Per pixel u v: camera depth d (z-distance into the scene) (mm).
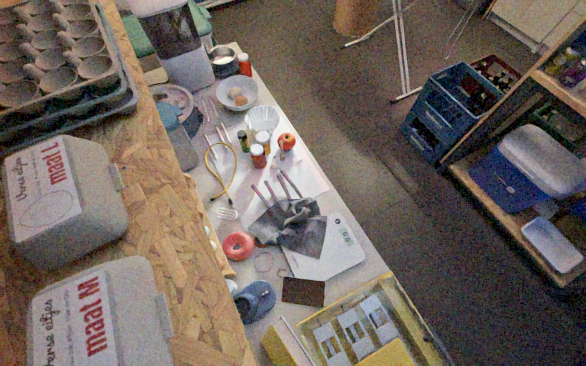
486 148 1829
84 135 396
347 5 2345
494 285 1561
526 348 1418
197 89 1075
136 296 245
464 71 1677
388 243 1677
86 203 269
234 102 1049
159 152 381
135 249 319
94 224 274
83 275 237
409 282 1572
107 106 388
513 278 1578
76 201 269
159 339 243
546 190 1330
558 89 1058
